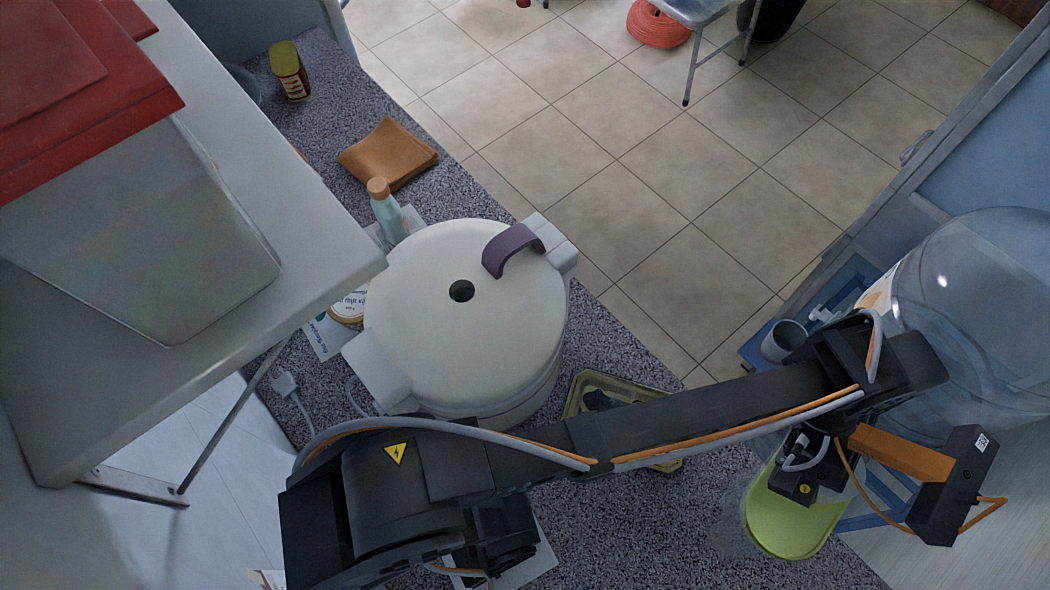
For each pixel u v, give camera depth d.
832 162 2.245
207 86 0.439
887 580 0.936
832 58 2.512
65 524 0.307
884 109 2.370
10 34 0.231
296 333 1.015
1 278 0.363
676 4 1.988
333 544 0.372
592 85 2.452
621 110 2.384
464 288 0.800
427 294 0.738
